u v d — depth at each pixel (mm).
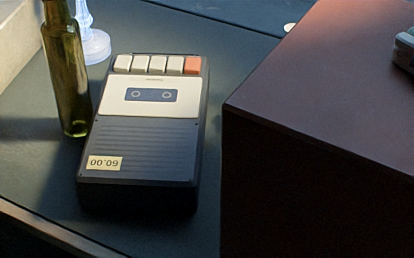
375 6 638
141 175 708
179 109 790
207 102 871
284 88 535
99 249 704
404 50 544
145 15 1074
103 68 959
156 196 715
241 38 1017
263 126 507
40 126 859
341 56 571
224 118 528
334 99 524
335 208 519
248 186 566
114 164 720
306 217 547
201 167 781
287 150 509
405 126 497
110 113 786
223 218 619
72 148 825
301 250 580
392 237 501
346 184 494
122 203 728
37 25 974
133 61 863
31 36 963
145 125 772
